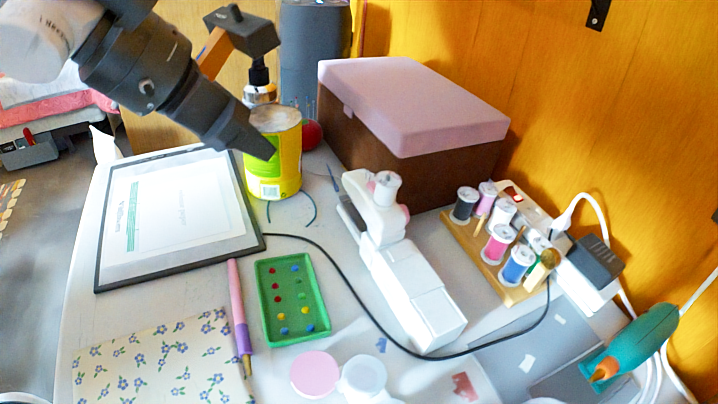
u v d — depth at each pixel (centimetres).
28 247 119.9
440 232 40.8
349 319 31.1
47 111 151.6
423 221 42.2
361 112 40.8
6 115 140.1
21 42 15.8
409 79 46.3
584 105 34.2
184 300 31.2
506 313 32.0
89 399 21.9
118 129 202.8
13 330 89.5
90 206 40.3
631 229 31.2
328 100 50.0
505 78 44.9
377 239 33.1
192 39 148.1
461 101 41.6
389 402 24.8
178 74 26.2
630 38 26.4
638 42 25.7
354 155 45.6
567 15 32.6
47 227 130.5
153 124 166.4
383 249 32.9
